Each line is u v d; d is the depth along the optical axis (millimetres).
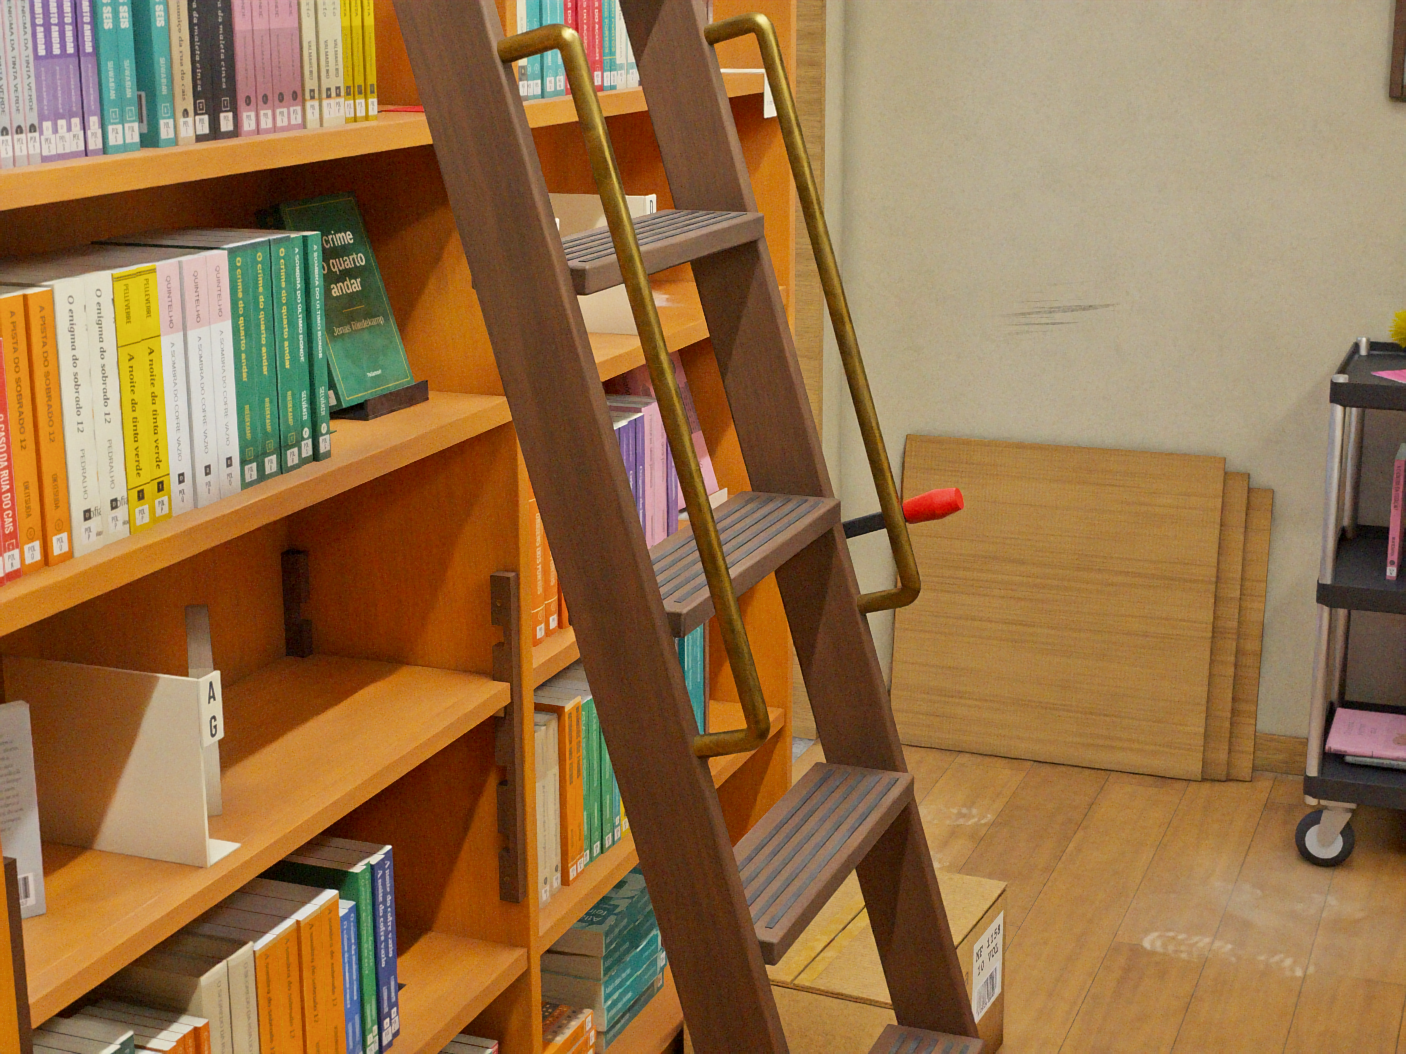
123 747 1891
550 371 1581
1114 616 4219
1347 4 3874
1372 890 3693
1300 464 4090
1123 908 3627
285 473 1966
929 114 4192
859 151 4259
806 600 1988
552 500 1605
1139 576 4196
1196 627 4165
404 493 2394
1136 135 4060
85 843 1932
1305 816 3786
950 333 4277
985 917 3028
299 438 1983
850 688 1992
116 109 1690
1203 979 3371
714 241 1807
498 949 2469
